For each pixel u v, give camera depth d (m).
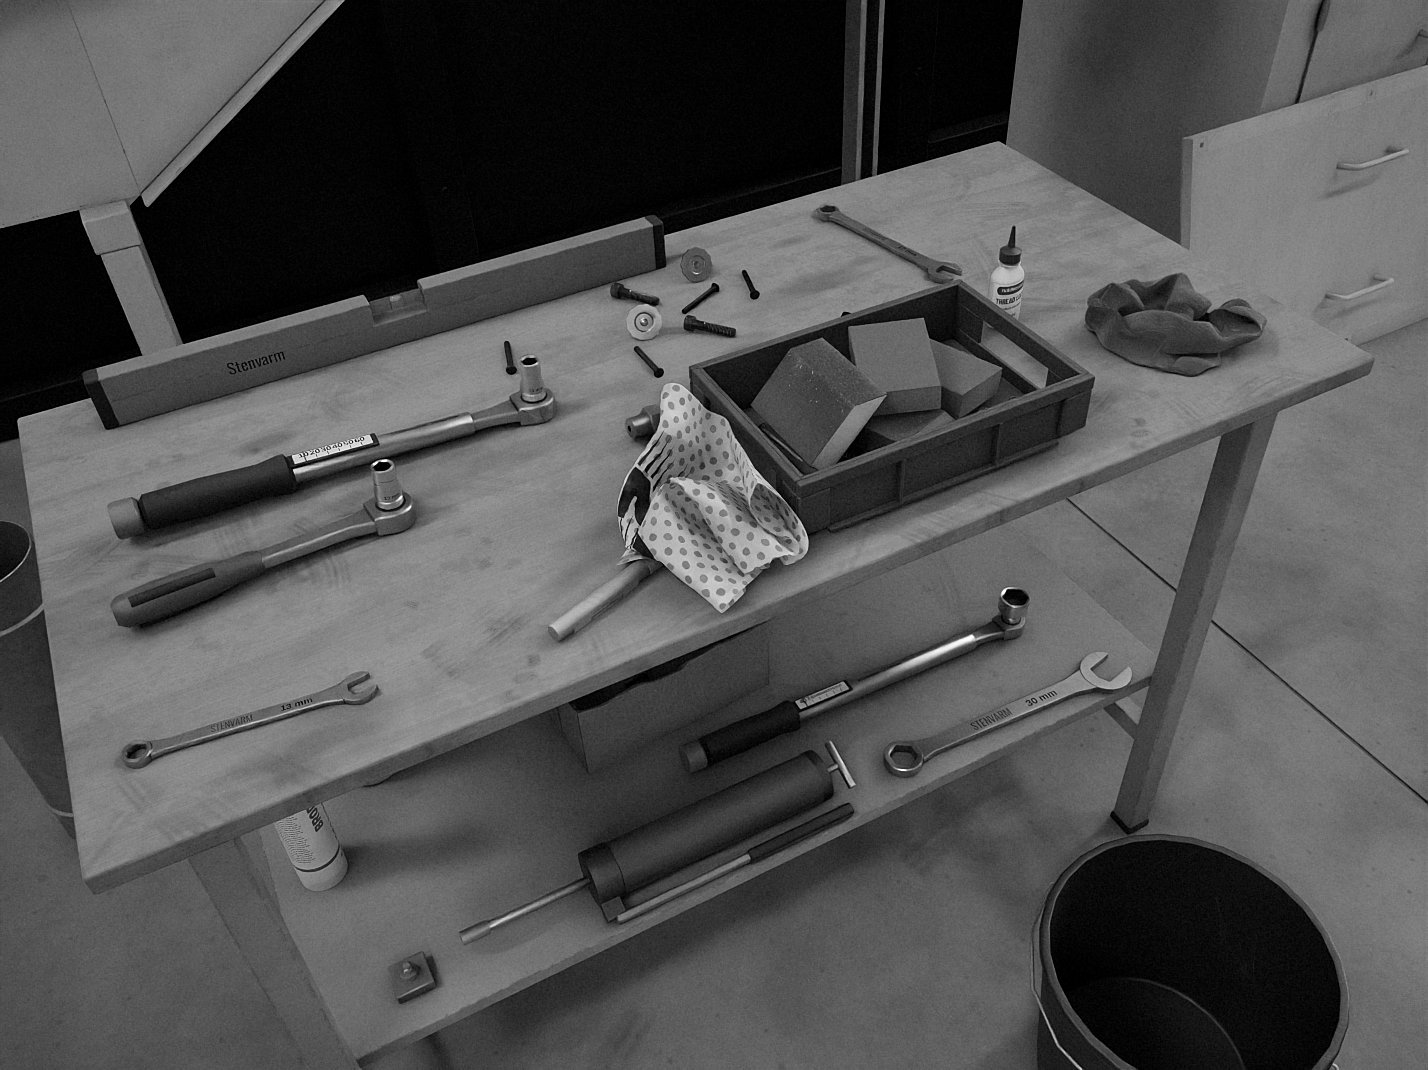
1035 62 2.833
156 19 1.541
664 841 1.326
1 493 2.421
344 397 1.209
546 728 1.526
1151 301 1.262
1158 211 2.645
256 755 0.873
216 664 0.942
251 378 1.221
